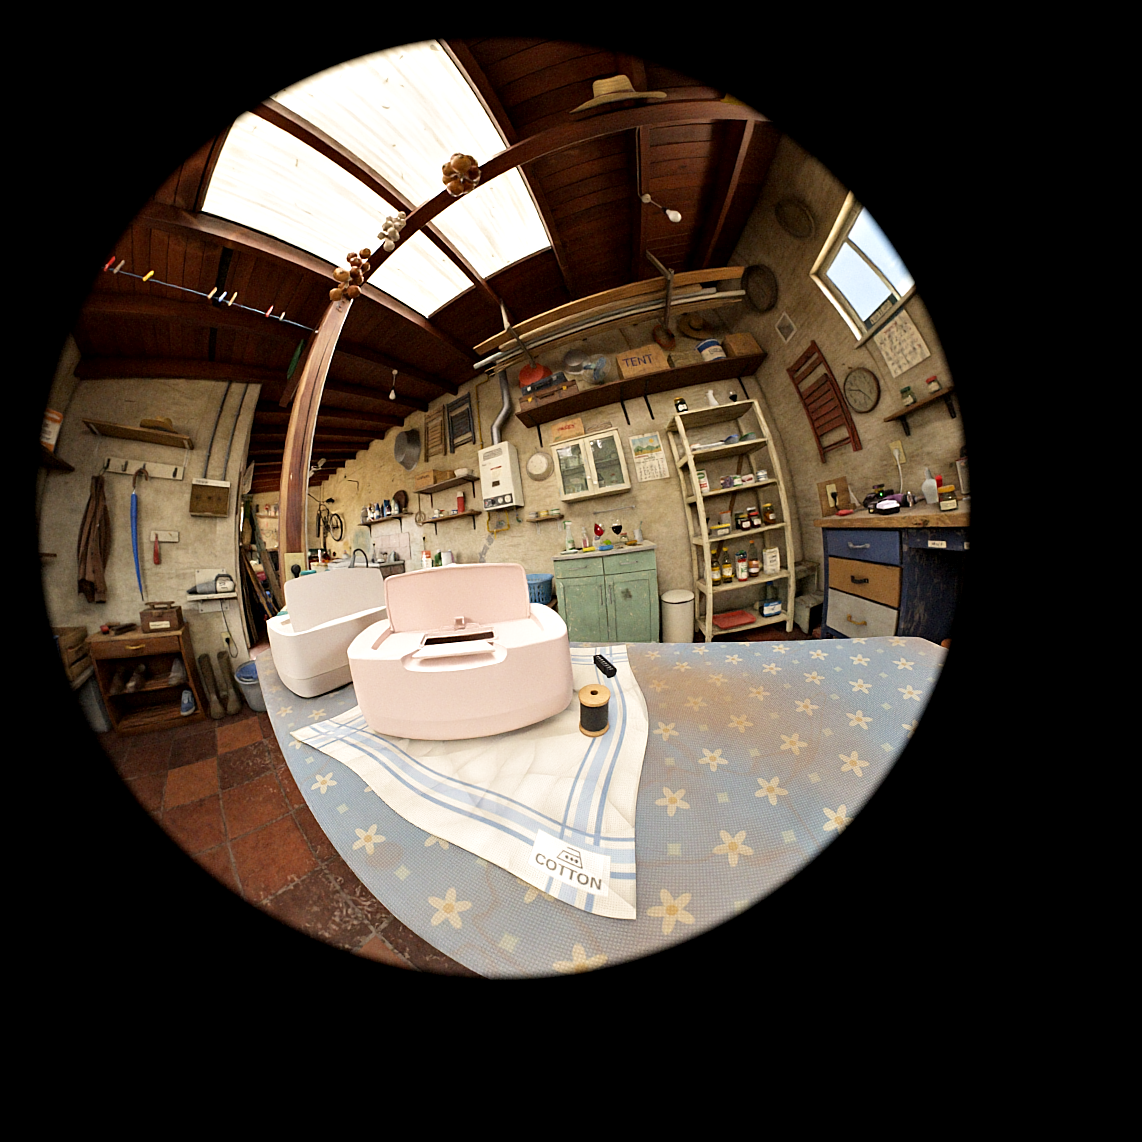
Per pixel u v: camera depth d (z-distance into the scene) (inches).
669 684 6.40
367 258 23.89
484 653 6.62
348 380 76.29
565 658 6.78
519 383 94.31
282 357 46.47
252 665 31.61
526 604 10.35
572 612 61.07
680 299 38.57
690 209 17.77
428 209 18.95
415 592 9.61
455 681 5.72
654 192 16.78
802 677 2.78
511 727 5.68
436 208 19.07
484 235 34.02
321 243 21.82
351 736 5.00
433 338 63.91
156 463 18.81
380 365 68.90
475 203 24.60
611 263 42.52
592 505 76.77
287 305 31.02
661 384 60.75
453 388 109.96
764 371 40.08
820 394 20.88
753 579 39.50
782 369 31.85
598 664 9.13
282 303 29.56
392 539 130.94
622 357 61.80
